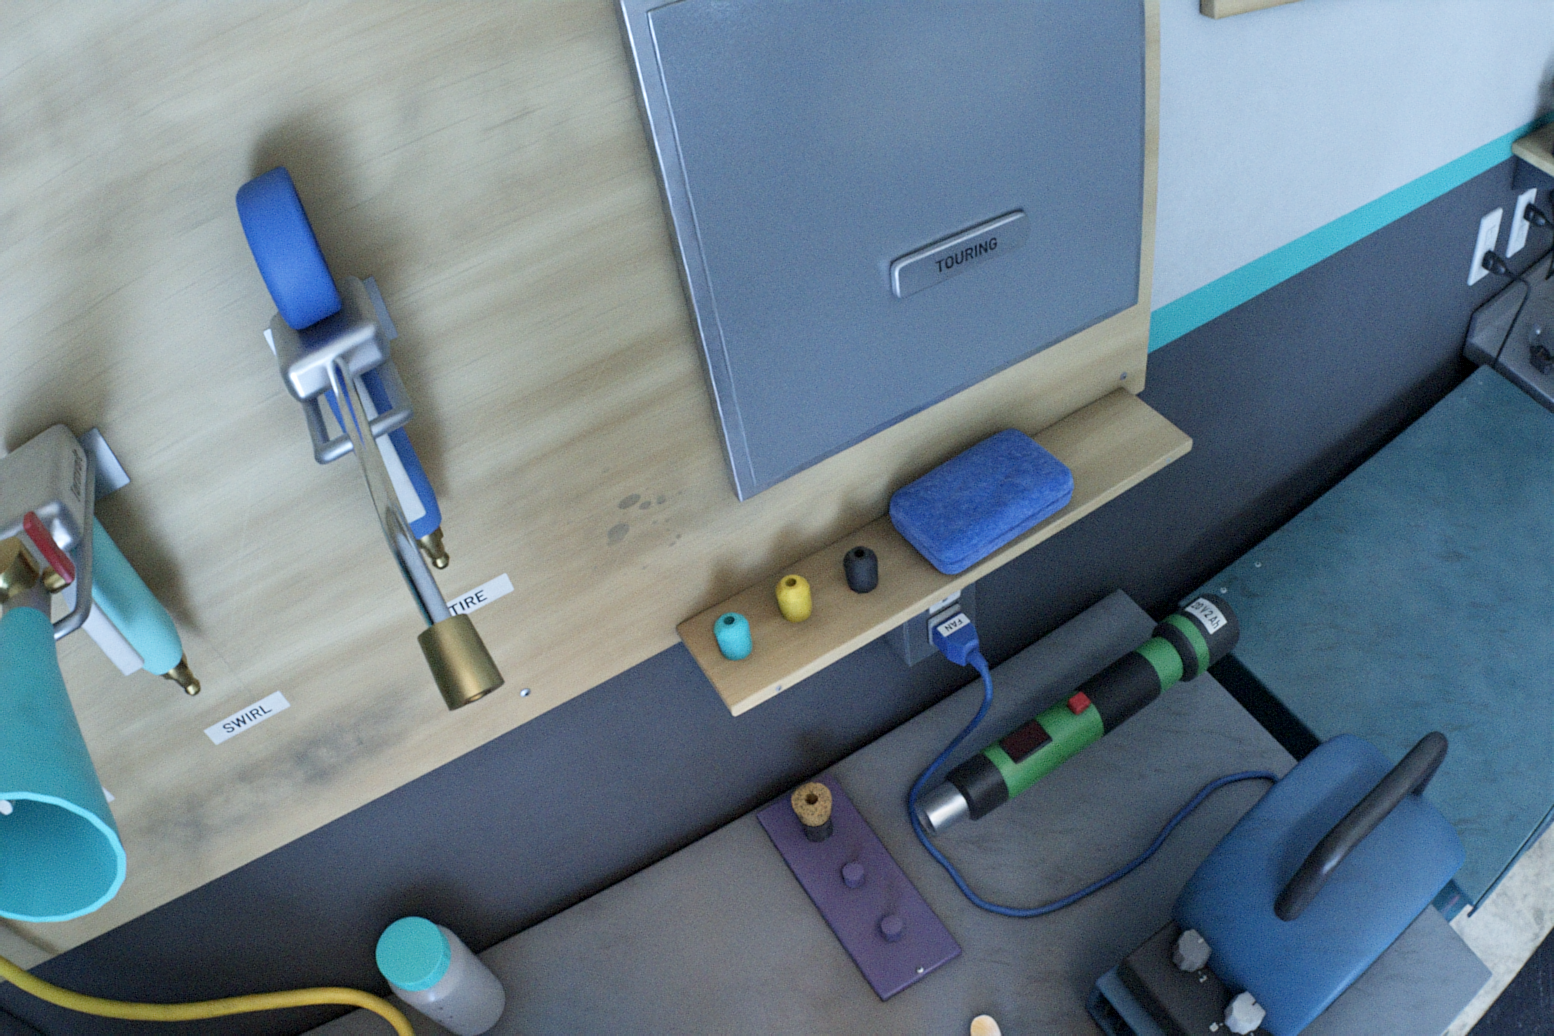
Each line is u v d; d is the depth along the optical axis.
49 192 0.364
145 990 0.720
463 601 0.631
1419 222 0.996
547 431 0.589
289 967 0.792
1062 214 0.660
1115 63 0.600
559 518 0.631
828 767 0.999
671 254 0.558
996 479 0.735
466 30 0.427
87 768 0.283
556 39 0.451
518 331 0.541
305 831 0.680
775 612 0.732
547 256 0.522
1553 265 1.212
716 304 0.574
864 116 0.541
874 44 0.515
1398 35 0.778
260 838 0.662
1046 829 0.880
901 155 0.569
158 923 0.683
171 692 0.555
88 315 0.409
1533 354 1.183
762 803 0.980
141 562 0.498
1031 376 0.770
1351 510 1.079
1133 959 0.669
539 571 0.648
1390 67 0.800
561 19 0.446
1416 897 0.541
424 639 0.324
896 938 0.818
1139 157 0.663
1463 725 0.856
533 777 0.793
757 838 0.928
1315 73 0.751
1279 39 0.705
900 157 0.570
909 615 0.719
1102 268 0.712
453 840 0.793
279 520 0.532
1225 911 0.623
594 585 0.679
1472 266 1.145
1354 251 0.950
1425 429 1.143
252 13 0.370
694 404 0.630
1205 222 0.794
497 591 0.640
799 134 0.530
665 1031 0.808
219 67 0.377
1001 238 0.636
